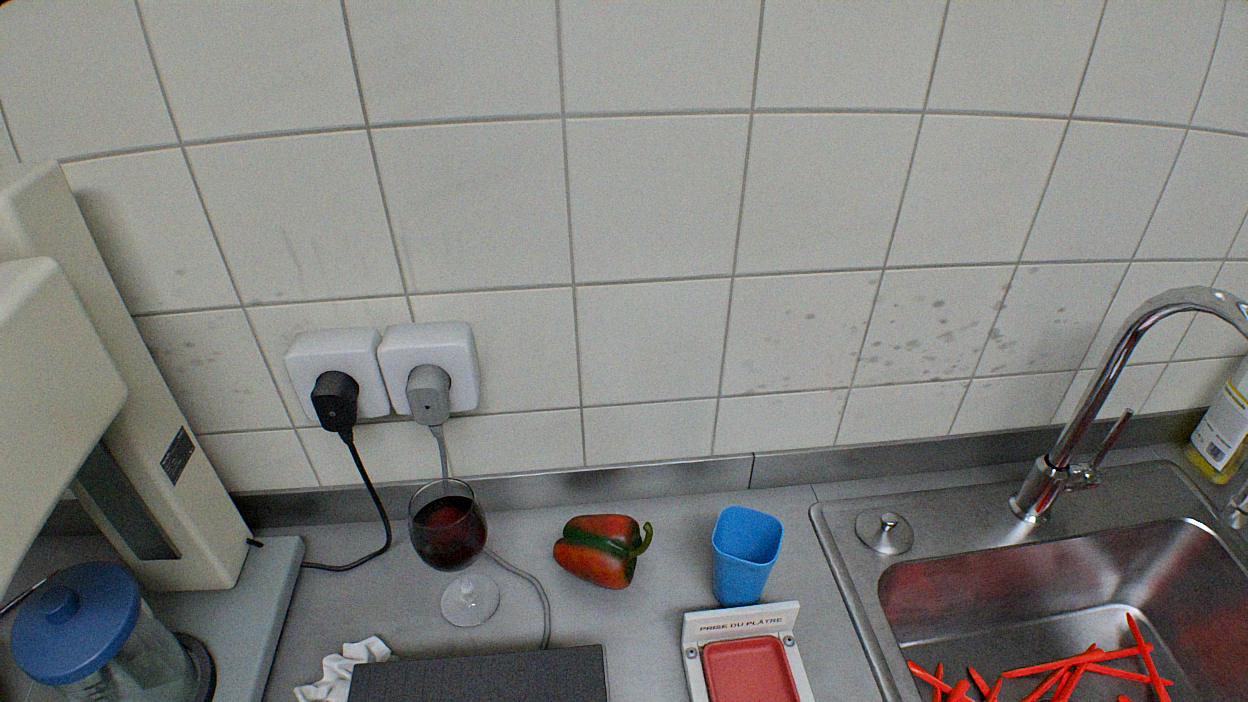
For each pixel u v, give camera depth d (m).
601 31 0.443
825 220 0.559
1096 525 0.715
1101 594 0.795
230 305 0.541
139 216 0.479
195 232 0.495
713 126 0.495
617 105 0.477
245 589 0.613
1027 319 0.660
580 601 0.649
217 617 0.585
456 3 0.419
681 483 0.748
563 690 0.478
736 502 0.755
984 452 0.781
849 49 0.468
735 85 0.477
